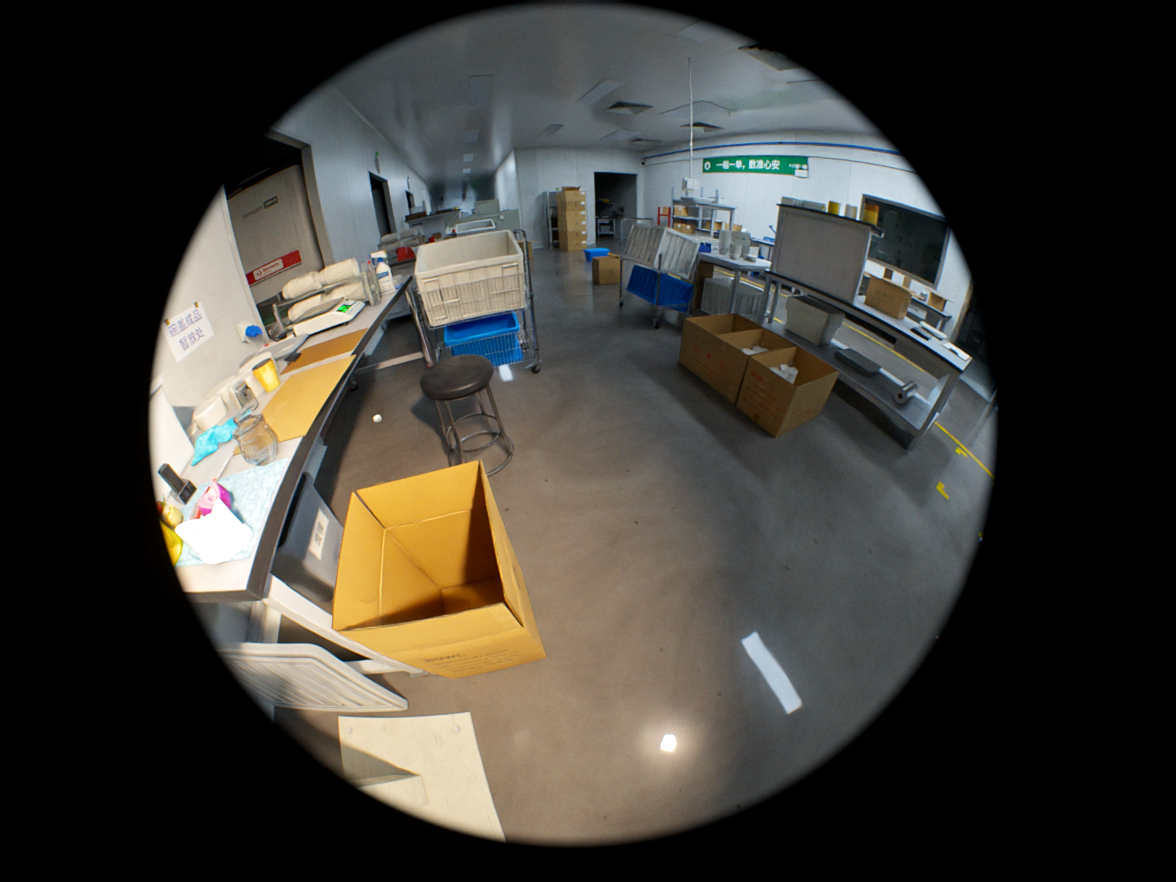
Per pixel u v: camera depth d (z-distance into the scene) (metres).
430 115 3.102
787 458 1.438
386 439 1.711
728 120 3.564
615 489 1.370
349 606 0.449
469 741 0.585
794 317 2.272
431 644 0.488
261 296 1.994
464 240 1.800
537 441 1.648
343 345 0.888
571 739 0.613
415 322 2.113
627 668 0.783
